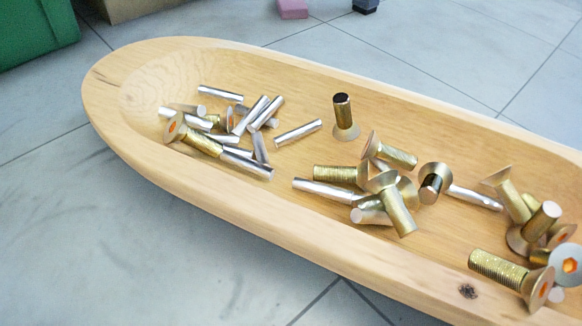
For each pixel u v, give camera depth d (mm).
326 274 265
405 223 229
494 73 485
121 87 311
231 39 523
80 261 263
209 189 231
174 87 357
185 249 276
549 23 649
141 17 579
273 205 223
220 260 270
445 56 512
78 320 230
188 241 281
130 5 555
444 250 249
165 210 301
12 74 453
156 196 312
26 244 270
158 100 341
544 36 598
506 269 186
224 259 271
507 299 181
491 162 290
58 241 274
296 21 575
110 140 262
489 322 174
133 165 261
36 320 227
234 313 241
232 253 275
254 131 320
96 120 277
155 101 338
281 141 318
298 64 344
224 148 302
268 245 281
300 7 571
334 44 521
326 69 339
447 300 182
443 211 281
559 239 241
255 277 261
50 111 394
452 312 184
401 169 308
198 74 368
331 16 594
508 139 281
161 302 244
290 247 221
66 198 306
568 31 630
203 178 237
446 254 245
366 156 291
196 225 292
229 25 558
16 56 454
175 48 362
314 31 550
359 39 536
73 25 493
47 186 314
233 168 294
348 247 204
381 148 291
